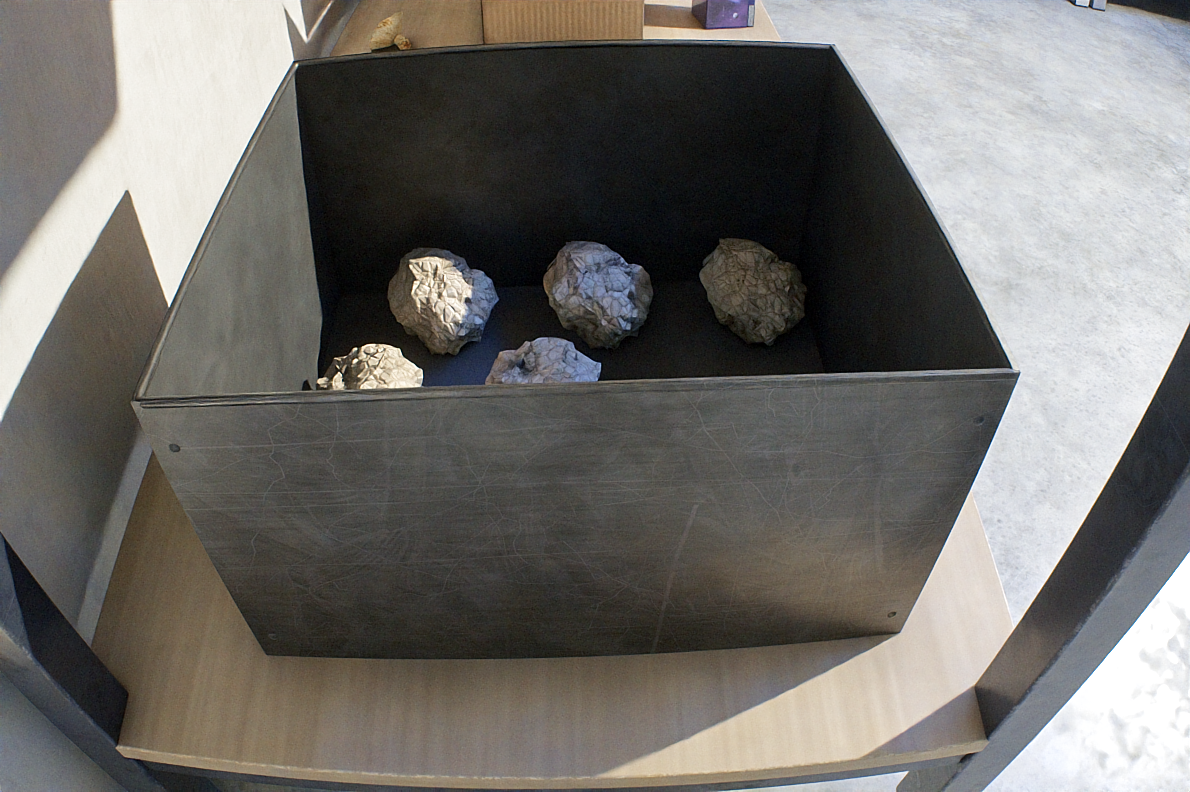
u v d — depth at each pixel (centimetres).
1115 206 124.3
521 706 49.4
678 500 41.5
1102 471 87.0
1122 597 35.5
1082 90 154.7
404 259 67.6
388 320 72.0
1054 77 157.8
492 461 39.1
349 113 62.6
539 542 43.7
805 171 67.7
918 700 48.8
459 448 38.4
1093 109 148.8
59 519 52.2
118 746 46.0
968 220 119.4
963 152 133.1
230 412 36.3
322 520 41.8
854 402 37.4
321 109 62.1
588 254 66.0
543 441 38.3
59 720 43.7
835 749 46.9
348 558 44.1
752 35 113.0
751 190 68.9
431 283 65.5
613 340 65.9
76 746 50.3
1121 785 62.1
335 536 42.7
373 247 71.0
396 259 72.0
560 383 36.2
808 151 66.5
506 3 104.0
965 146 134.5
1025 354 100.0
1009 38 170.8
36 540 49.0
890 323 52.4
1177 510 30.9
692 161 67.0
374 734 47.9
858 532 44.1
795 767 46.5
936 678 49.7
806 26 167.0
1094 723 66.7
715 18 112.9
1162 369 98.2
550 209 69.6
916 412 38.0
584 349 69.4
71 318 54.7
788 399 37.1
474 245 71.6
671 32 113.1
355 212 68.7
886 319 53.1
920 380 36.5
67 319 54.1
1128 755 64.0
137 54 61.9
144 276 66.3
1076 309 106.1
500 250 72.1
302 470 39.1
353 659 51.3
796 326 71.2
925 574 47.5
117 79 59.0
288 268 59.5
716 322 71.5
